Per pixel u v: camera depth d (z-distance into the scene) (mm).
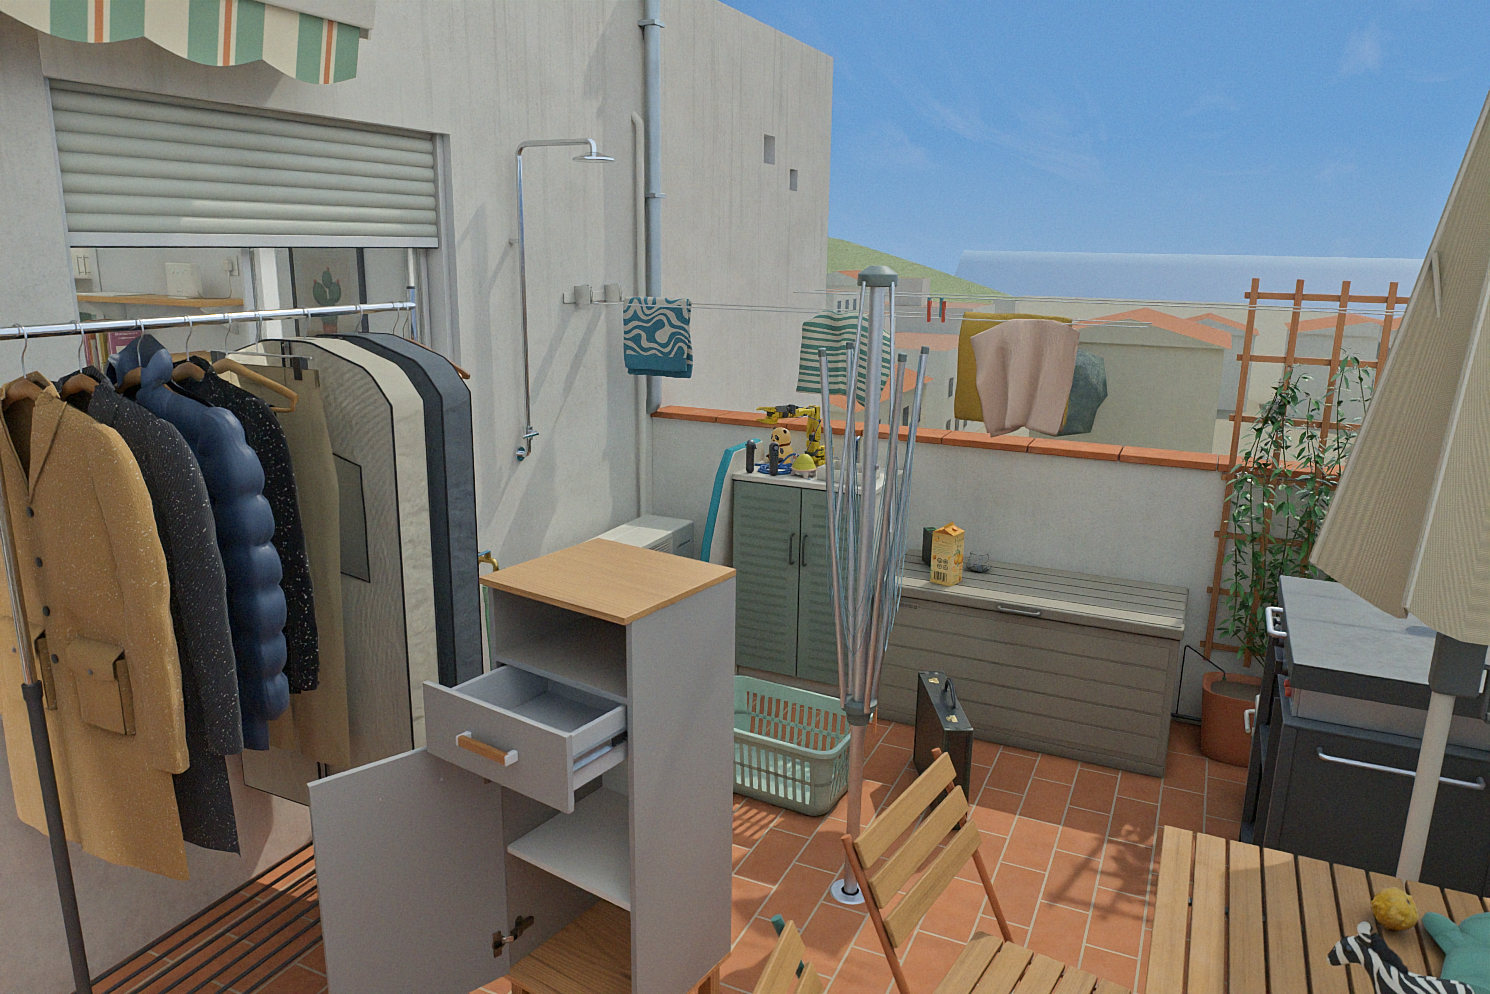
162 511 1922
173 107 2485
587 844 2279
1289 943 1582
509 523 3828
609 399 4366
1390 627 2538
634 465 4621
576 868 2190
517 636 2203
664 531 4344
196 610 1920
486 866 2222
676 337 4117
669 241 4679
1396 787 2249
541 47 3678
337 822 1972
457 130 3334
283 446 2089
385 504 2358
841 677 2711
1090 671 3566
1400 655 2360
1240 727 3591
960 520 4184
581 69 3913
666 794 2089
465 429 2529
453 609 2561
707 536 4098
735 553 4179
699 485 4683
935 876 1870
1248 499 3556
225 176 2636
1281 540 3557
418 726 2491
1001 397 3406
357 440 2356
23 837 2304
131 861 2021
